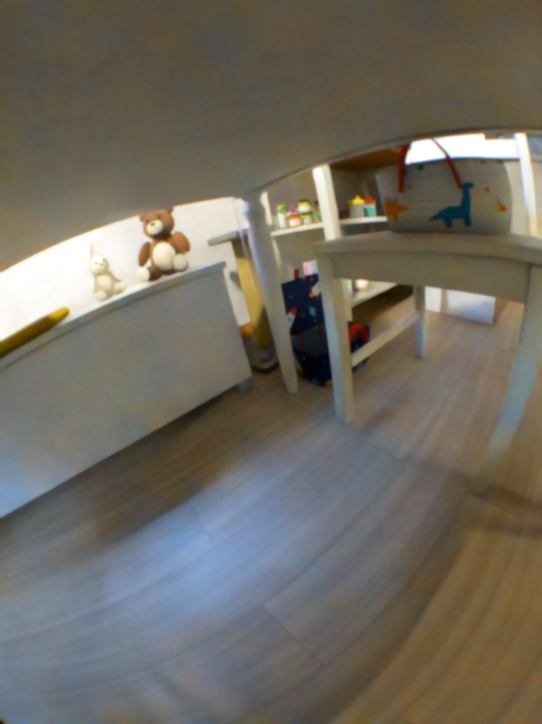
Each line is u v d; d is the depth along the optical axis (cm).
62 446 51.7
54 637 15.6
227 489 53.6
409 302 138.5
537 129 10.8
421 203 36.1
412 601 24.6
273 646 22.6
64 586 28.1
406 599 25.3
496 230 29.4
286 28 5.6
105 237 77.2
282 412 75.4
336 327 52.6
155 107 11.0
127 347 60.0
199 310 70.7
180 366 71.1
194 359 73.4
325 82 11.9
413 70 8.8
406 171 34.8
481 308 96.0
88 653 15.8
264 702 13.4
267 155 29.4
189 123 15.2
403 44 6.1
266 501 49.3
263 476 55.6
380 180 40.6
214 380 79.4
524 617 12.6
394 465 50.2
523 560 21.3
